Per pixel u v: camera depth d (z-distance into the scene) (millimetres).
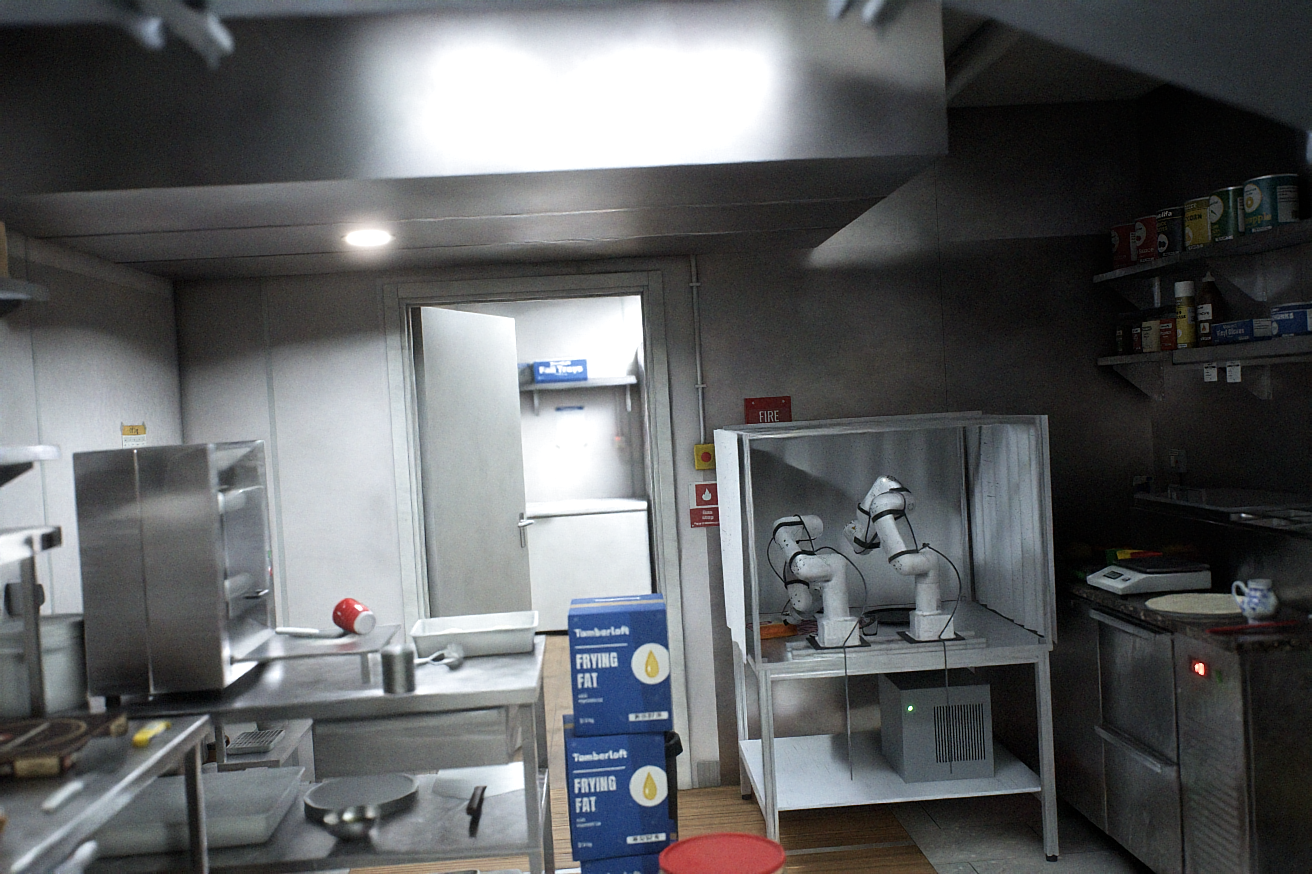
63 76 2817
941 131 2954
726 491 4099
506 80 2883
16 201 2891
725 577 4356
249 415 4578
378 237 3764
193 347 4559
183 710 2779
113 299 3961
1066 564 4221
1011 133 4741
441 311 4888
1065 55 4062
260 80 2846
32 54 2812
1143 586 3513
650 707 3157
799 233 4255
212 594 2843
